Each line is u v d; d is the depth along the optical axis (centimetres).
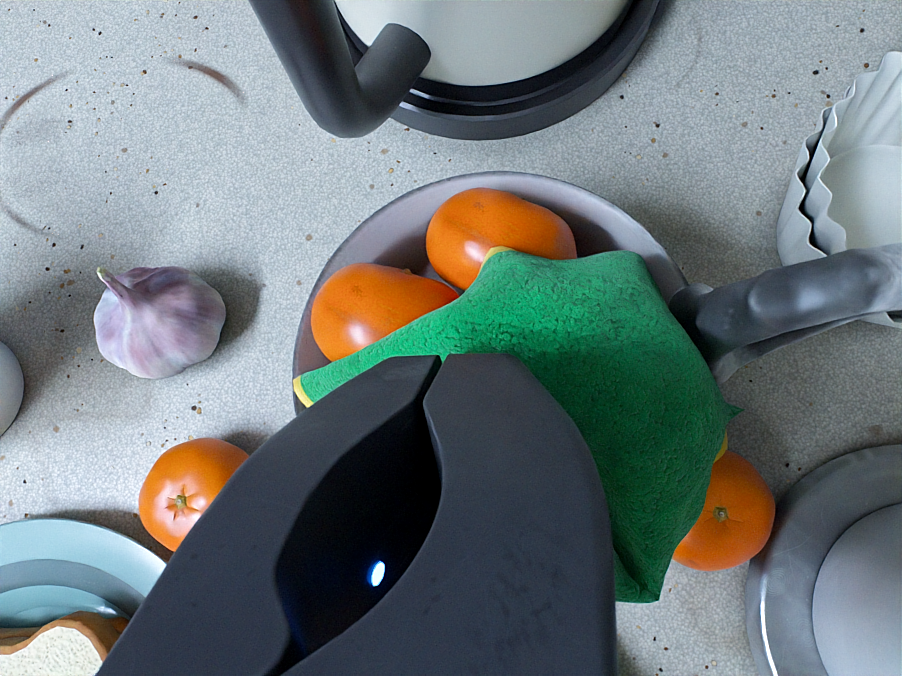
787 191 28.2
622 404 16.4
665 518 17.2
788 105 30.6
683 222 30.2
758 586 26.6
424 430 12.8
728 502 24.7
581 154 31.1
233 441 30.4
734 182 30.3
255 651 7.5
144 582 28.2
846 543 25.6
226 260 31.8
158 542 30.0
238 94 33.2
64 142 33.6
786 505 27.2
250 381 30.8
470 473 9.6
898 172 27.9
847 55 30.8
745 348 21.3
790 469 28.2
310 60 19.1
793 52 31.0
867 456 27.1
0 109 34.2
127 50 34.1
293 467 10.3
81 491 30.7
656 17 30.9
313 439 11.0
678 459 16.9
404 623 7.5
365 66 25.1
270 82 33.1
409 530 12.9
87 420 31.2
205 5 34.1
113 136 33.4
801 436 28.3
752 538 24.5
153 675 7.4
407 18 25.4
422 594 7.8
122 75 33.9
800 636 26.0
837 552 25.7
